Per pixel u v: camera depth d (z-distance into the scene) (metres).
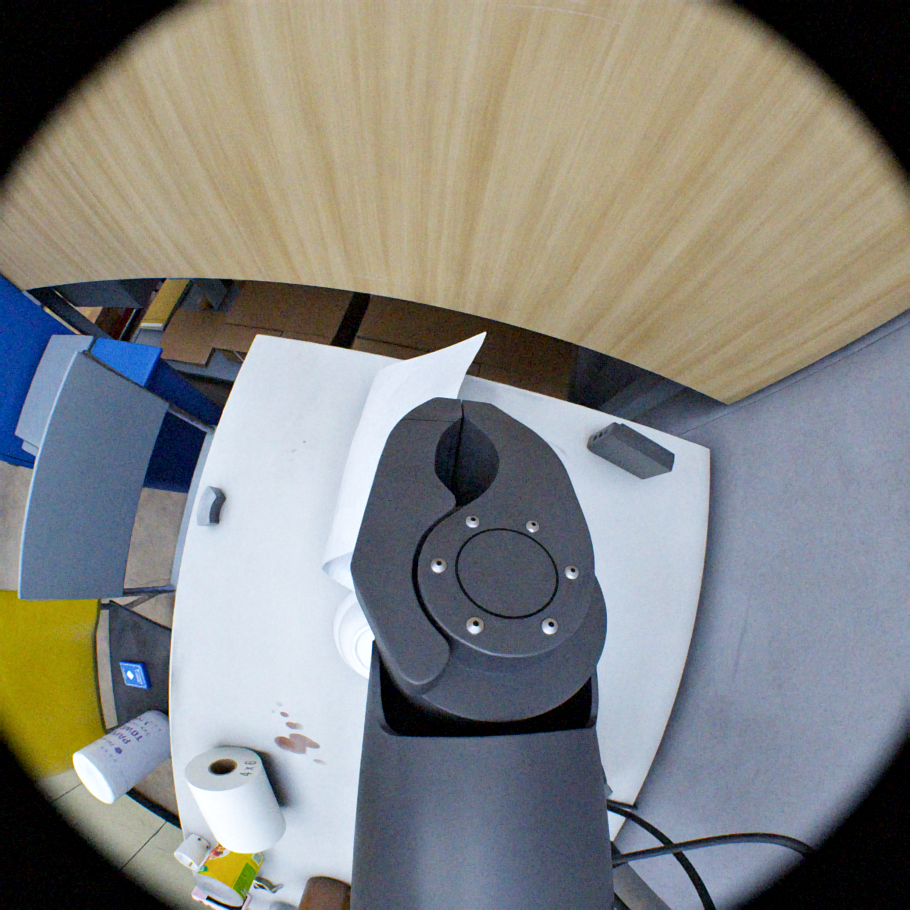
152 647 0.498
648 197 0.176
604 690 0.331
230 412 0.362
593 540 0.373
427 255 0.297
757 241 0.163
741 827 0.126
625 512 0.386
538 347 0.842
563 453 0.394
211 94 0.113
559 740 0.051
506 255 0.278
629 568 0.370
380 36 0.094
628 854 0.099
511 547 0.079
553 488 0.098
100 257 0.284
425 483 0.093
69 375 0.270
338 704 0.300
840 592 0.172
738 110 0.081
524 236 0.251
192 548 0.319
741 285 0.211
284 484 0.351
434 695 0.060
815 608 0.196
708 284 0.229
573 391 1.139
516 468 0.104
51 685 0.253
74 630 0.362
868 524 0.158
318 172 0.206
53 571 0.254
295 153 0.185
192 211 0.237
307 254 0.313
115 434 0.379
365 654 0.269
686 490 0.403
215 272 0.347
